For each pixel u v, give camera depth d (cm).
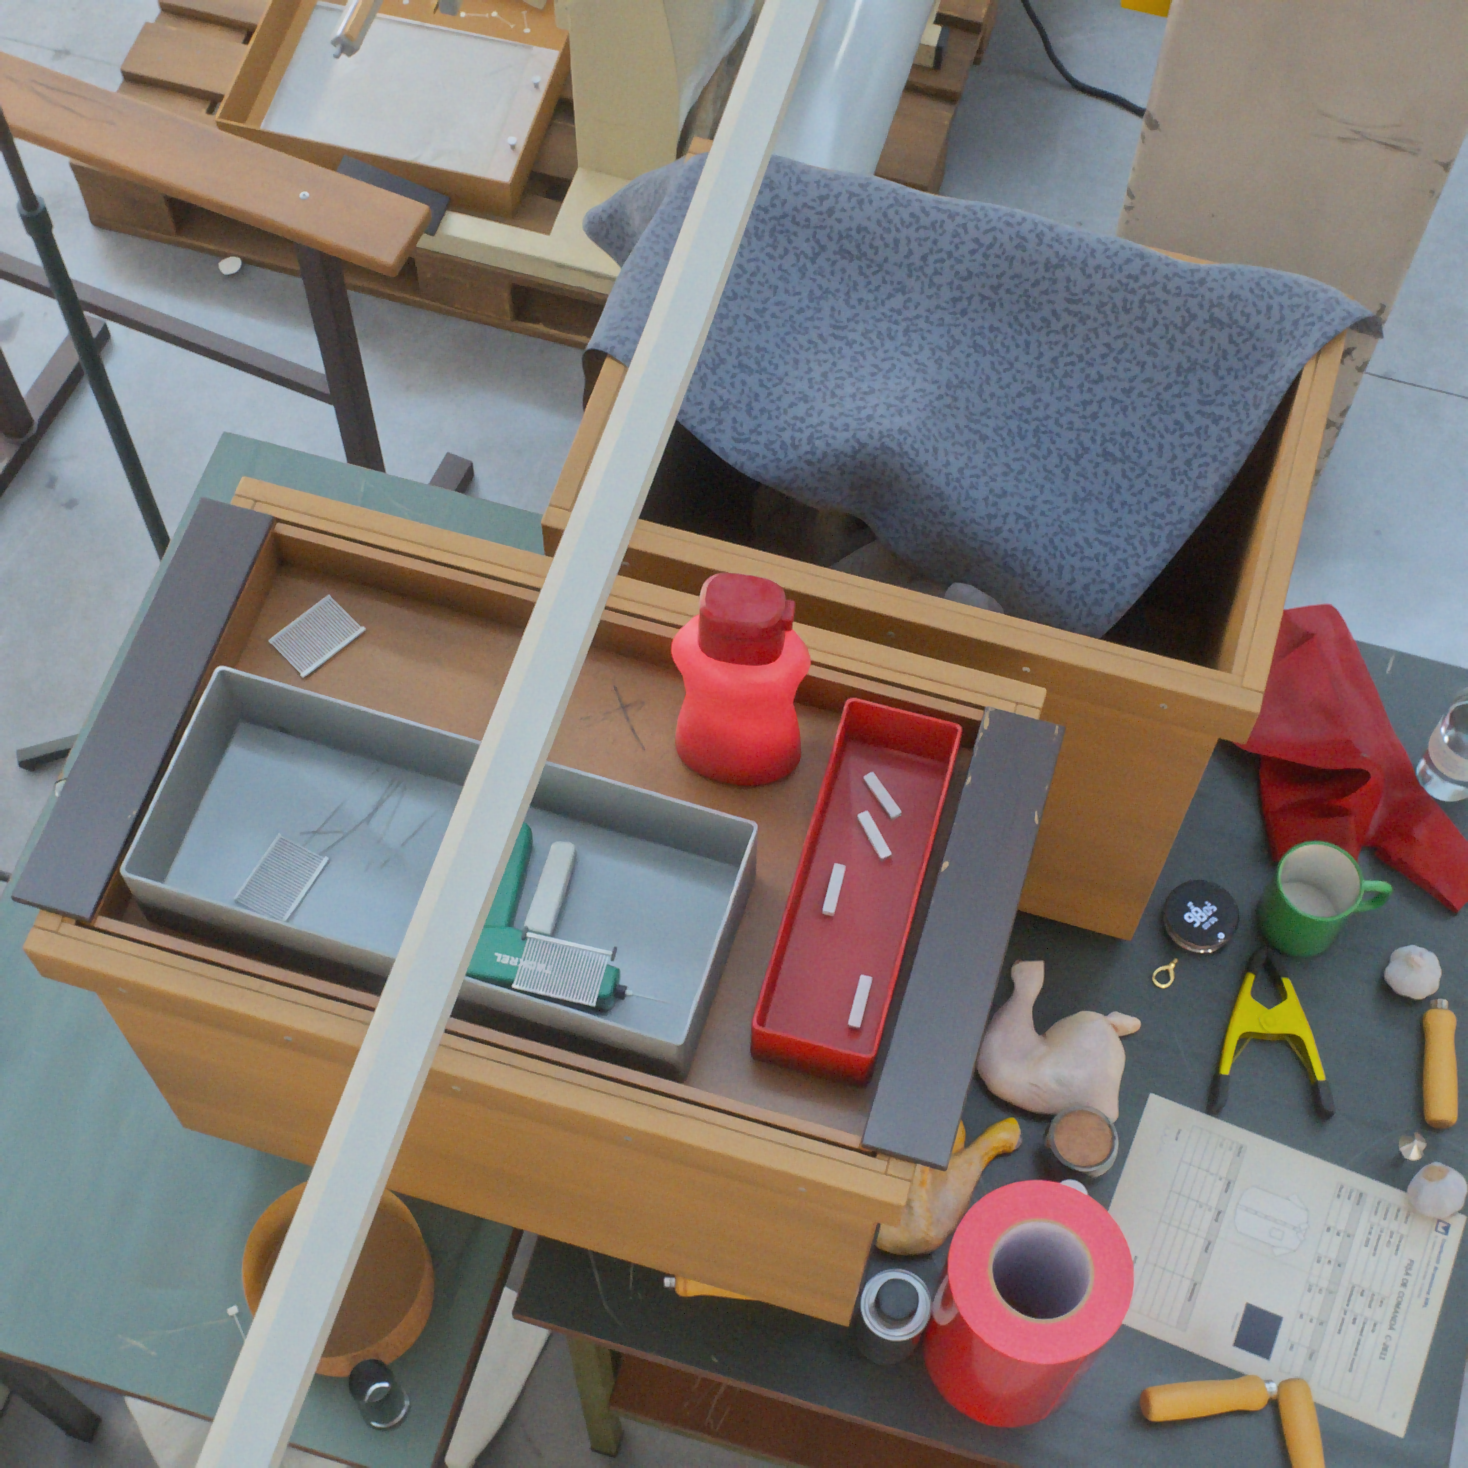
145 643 174.1
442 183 343.0
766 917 171.5
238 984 163.4
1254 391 196.3
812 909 171.5
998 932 165.0
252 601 179.6
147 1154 217.7
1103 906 221.2
